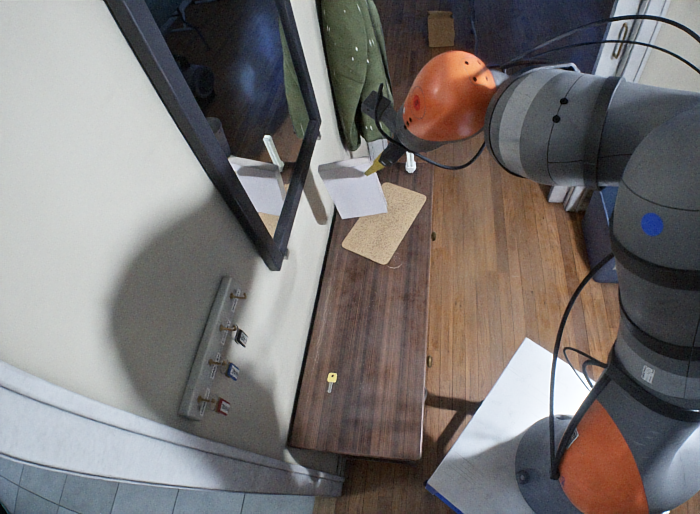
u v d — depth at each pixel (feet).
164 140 1.602
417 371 3.291
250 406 2.478
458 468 2.787
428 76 1.859
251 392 2.491
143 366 1.508
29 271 1.017
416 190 4.398
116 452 1.289
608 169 1.354
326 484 4.246
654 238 0.945
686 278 0.921
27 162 0.996
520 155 1.475
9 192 0.946
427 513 4.816
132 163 1.425
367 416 3.128
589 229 6.582
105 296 1.313
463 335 6.101
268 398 2.762
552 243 6.860
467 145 8.398
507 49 10.298
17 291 0.978
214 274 2.035
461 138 2.051
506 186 7.671
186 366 1.800
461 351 5.966
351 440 3.038
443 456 5.185
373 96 2.416
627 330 1.337
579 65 9.670
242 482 2.264
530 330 6.039
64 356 1.136
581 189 6.679
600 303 6.157
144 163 1.491
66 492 5.191
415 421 3.073
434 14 10.219
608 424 1.478
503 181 7.748
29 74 0.971
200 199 1.888
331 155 4.231
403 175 4.543
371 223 4.186
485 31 10.898
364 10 3.496
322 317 3.648
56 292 1.111
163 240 1.626
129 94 1.382
